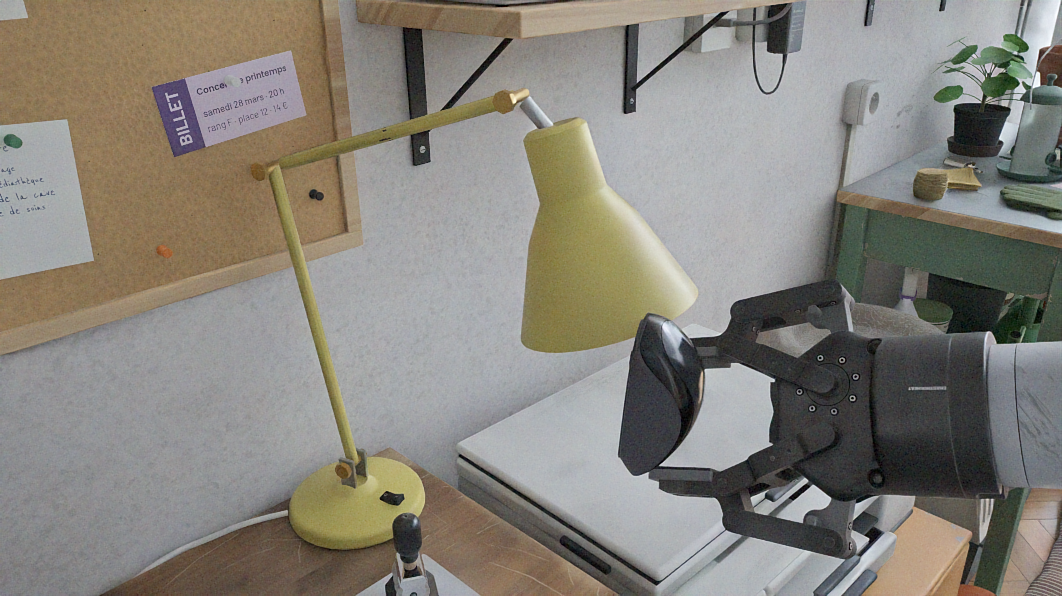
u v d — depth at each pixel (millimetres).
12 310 596
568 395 971
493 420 1036
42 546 673
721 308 1380
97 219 620
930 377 360
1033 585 1639
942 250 1453
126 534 722
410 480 801
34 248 595
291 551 741
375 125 789
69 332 624
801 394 416
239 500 796
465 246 918
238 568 722
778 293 438
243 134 683
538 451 867
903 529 967
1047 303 1351
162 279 669
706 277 1316
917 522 978
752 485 419
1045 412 337
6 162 568
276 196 681
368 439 894
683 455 857
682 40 1099
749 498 431
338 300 815
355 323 838
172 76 631
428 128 599
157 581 710
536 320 566
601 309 538
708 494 432
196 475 755
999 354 360
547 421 920
